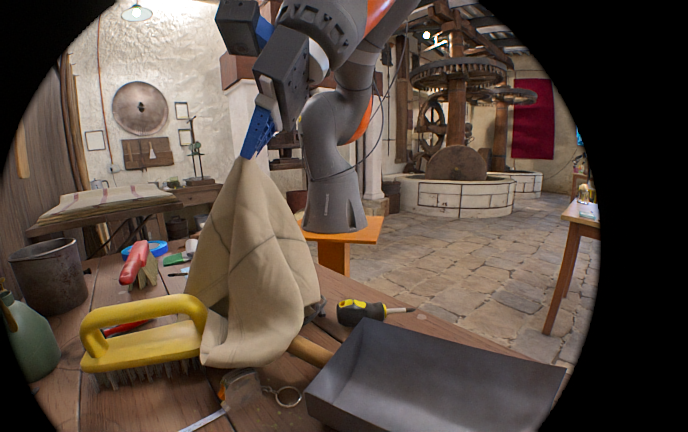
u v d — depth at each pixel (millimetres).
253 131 284
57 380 256
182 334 285
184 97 3410
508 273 2220
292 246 322
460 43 4166
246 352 230
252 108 3033
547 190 6639
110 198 879
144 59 3011
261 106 273
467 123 7178
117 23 2689
